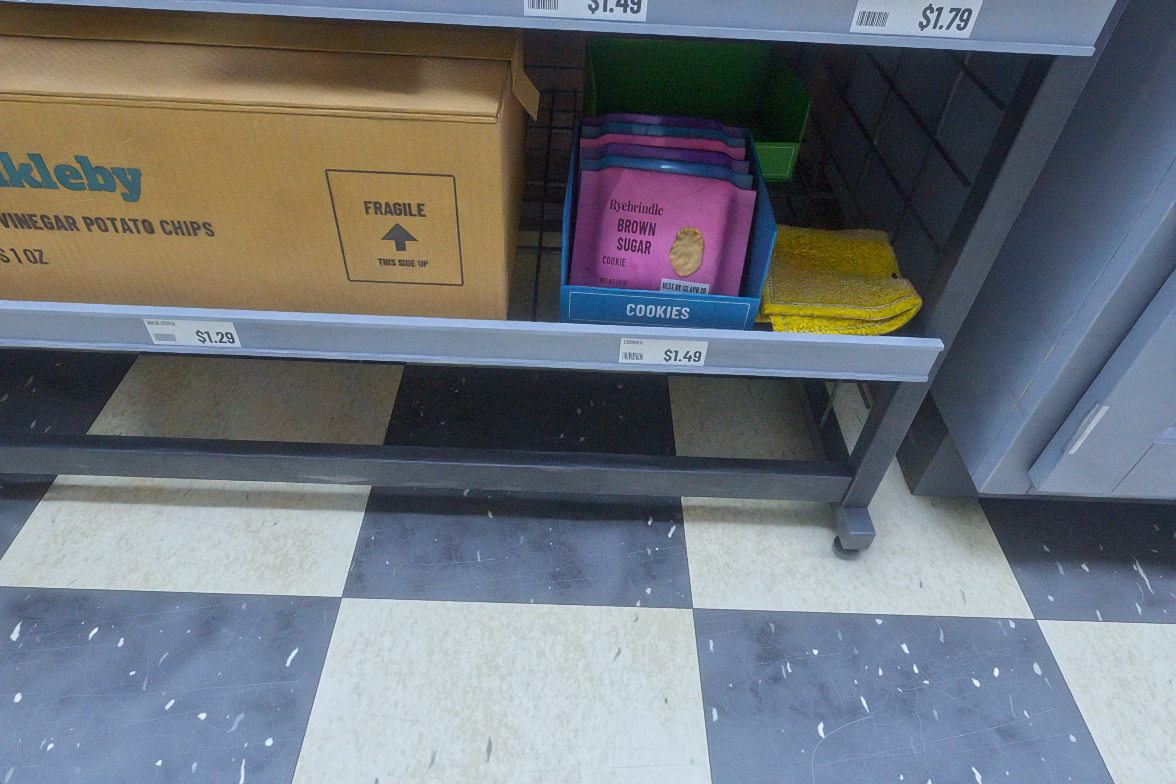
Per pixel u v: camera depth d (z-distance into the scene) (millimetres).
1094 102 500
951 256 496
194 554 659
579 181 570
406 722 562
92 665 583
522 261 1016
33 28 492
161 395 800
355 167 459
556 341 523
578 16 373
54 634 600
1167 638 642
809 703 586
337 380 829
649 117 585
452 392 823
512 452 650
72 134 445
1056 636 639
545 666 599
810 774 548
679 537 696
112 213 483
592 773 541
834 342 517
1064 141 528
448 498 717
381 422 786
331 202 475
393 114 435
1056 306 530
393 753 545
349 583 645
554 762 546
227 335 521
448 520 698
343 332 519
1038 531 720
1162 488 581
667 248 541
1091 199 499
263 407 794
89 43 482
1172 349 482
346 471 646
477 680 588
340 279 517
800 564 680
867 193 876
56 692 566
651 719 572
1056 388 535
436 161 455
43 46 475
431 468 642
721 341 518
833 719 578
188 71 457
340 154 453
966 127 661
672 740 561
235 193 472
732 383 855
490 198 473
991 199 455
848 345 519
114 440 640
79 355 840
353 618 621
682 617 636
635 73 787
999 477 605
